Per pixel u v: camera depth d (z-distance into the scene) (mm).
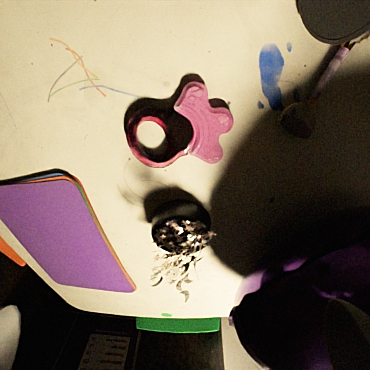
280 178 252
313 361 145
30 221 311
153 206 284
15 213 304
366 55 169
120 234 319
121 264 359
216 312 470
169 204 269
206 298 425
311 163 239
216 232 306
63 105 213
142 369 677
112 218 301
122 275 373
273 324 169
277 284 182
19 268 1143
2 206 297
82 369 1410
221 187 263
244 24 165
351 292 136
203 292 409
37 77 194
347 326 55
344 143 221
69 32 171
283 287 175
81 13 162
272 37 169
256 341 187
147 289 414
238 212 284
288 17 158
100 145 239
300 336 150
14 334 55
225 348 573
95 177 263
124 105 213
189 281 211
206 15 163
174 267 228
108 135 232
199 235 265
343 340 57
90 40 176
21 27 169
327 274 152
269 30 166
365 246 147
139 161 248
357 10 113
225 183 259
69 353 1512
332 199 267
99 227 308
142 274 380
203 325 596
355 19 115
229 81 196
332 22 128
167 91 204
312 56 175
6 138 236
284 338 159
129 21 167
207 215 277
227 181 258
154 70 193
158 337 751
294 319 156
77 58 185
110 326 1686
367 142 218
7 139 237
